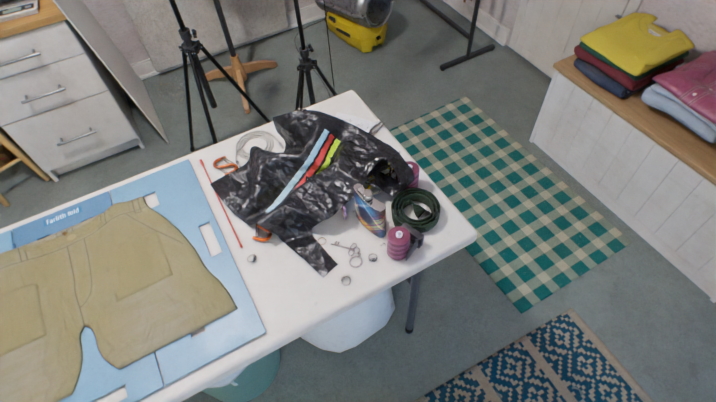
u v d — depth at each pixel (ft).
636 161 5.638
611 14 6.576
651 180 5.564
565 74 5.953
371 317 4.703
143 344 2.975
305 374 5.224
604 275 5.809
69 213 3.674
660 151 5.288
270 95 8.220
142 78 8.629
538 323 5.468
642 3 6.157
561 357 5.212
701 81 4.950
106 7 7.569
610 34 5.521
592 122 5.987
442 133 7.446
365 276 3.245
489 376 5.117
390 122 7.665
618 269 5.851
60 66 5.967
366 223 3.409
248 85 8.418
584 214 6.375
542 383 5.051
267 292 3.203
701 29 5.651
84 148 6.948
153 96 8.342
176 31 8.135
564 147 6.638
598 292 5.674
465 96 7.964
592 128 6.029
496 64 8.474
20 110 6.105
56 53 5.835
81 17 6.363
